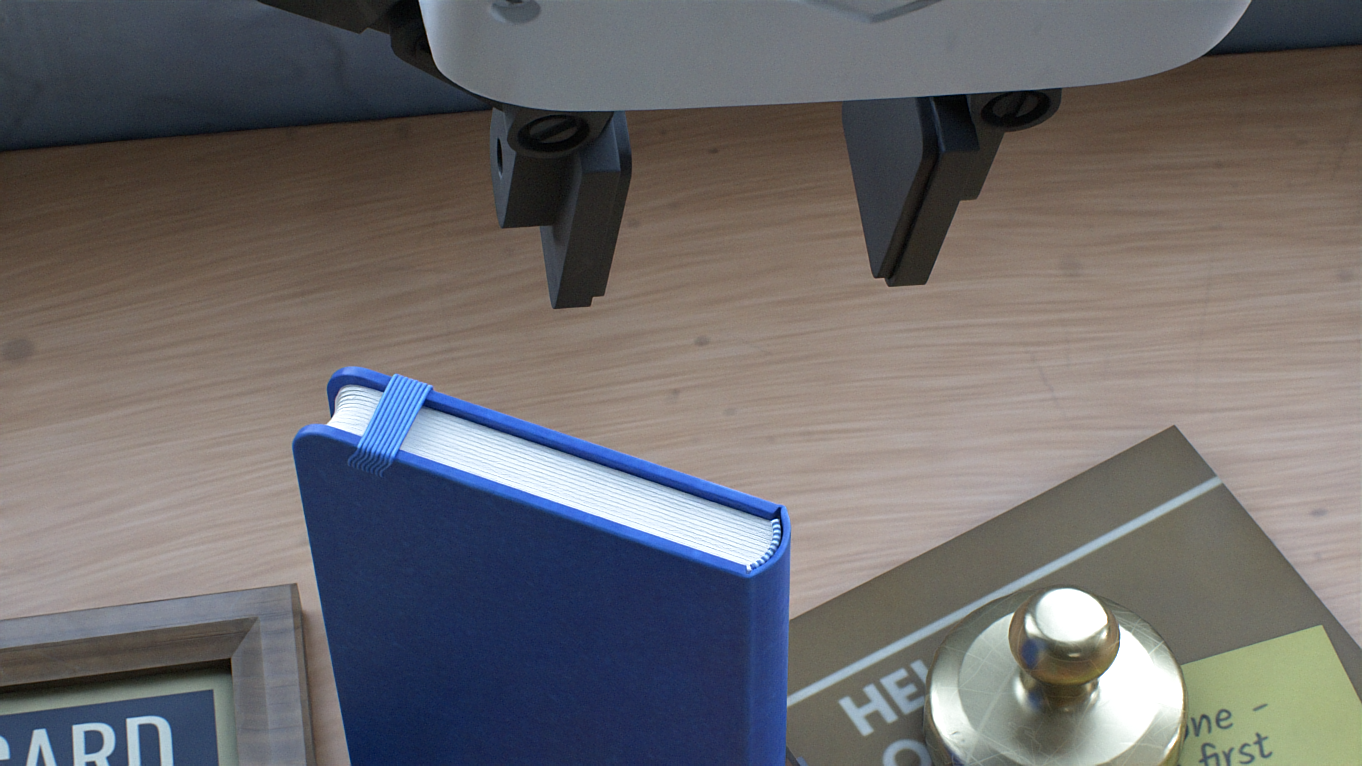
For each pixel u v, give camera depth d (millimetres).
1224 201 796
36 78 803
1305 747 694
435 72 410
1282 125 811
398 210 800
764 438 755
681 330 775
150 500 748
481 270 788
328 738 708
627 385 766
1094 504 735
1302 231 790
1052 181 801
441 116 820
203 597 717
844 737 700
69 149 816
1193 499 735
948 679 690
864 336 773
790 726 702
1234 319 774
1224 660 708
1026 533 731
